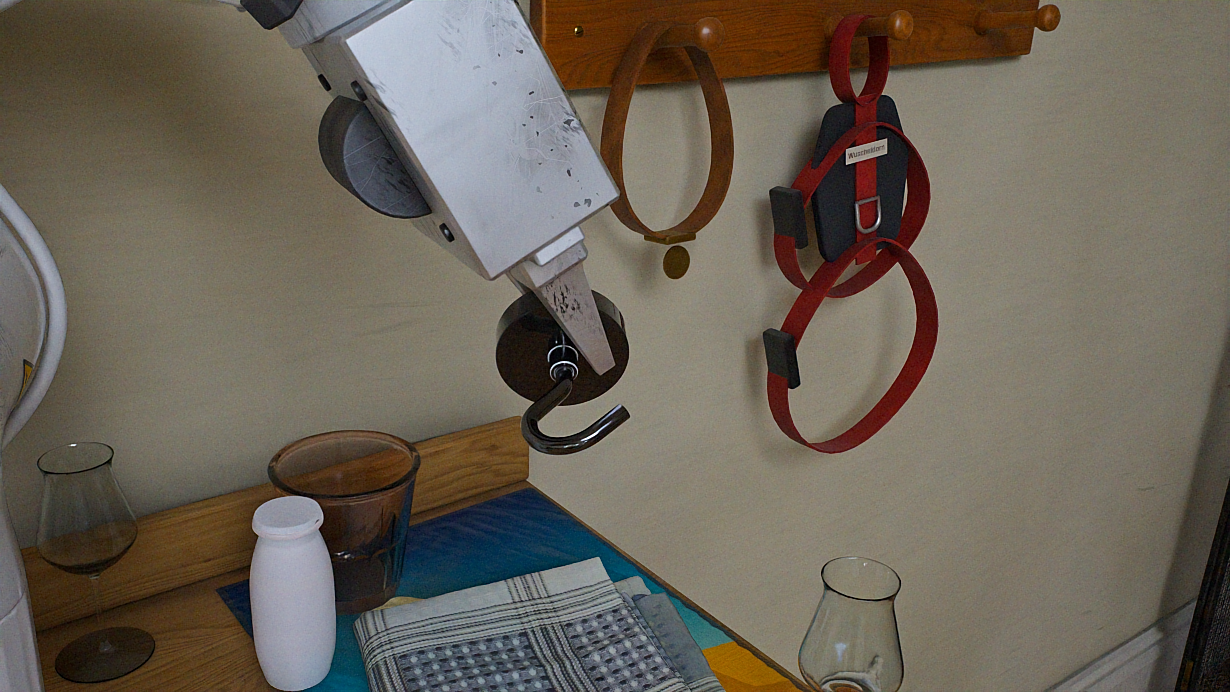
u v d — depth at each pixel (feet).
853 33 2.973
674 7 2.740
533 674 2.031
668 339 3.164
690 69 2.831
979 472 4.443
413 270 2.590
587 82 2.652
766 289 3.350
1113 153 4.305
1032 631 5.169
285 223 2.367
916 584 4.414
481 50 1.026
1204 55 4.485
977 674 4.967
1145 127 4.387
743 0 2.867
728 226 3.170
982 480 4.476
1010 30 3.581
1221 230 5.063
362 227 2.478
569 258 1.175
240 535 2.397
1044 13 3.272
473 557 2.501
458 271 2.665
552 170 1.076
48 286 1.518
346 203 2.437
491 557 2.504
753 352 3.402
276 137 2.299
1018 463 4.610
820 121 3.266
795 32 3.013
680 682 2.007
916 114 3.522
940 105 3.580
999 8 3.513
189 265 2.272
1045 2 3.746
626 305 3.026
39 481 2.226
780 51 3.001
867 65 3.227
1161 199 4.644
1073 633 5.447
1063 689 5.515
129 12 2.064
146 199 2.182
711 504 3.503
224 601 2.314
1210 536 6.129
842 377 3.711
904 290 3.771
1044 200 4.118
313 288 2.451
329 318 2.497
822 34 3.077
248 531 2.406
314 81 2.311
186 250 2.259
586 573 2.289
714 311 3.243
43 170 2.058
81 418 2.237
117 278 2.195
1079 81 4.013
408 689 1.965
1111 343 4.773
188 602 2.311
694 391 3.296
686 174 3.012
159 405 2.324
